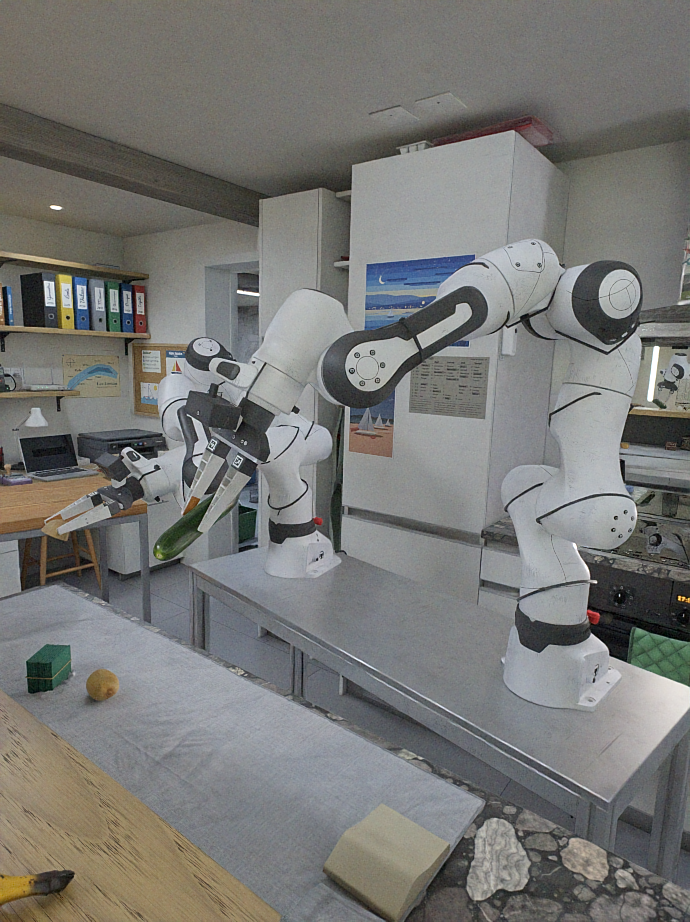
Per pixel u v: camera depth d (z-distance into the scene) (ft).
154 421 13.526
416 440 7.059
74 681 3.336
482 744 2.977
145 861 1.164
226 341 12.483
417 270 6.761
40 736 1.528
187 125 6.665
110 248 13.143
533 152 6.388
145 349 13.308
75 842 1.205
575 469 2.957
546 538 3.246
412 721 7.837
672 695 3.329
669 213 6.865
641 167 6.979
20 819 1.260
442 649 3.767
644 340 6.045
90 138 7.023
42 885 1.069
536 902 2.076
